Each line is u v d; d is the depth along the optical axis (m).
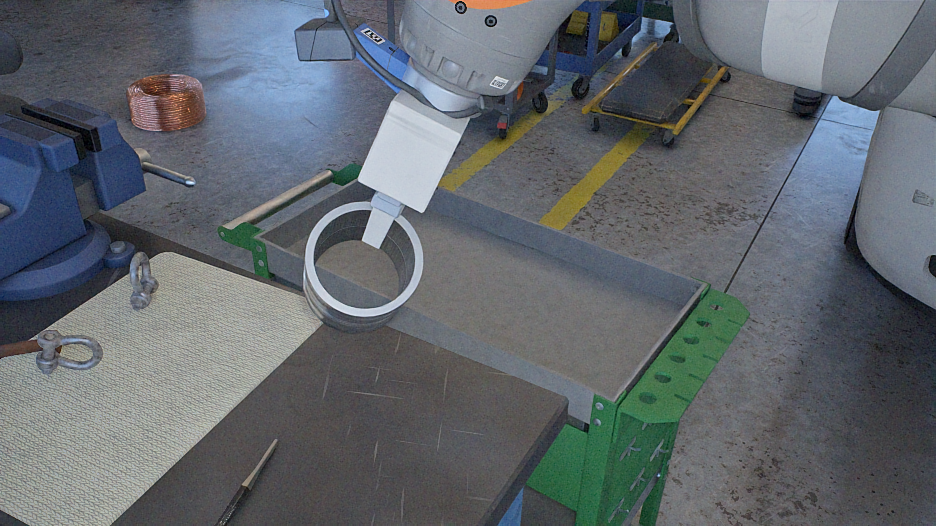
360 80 4.089
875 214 2.191
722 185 3.283
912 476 2.046
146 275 0.977
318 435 0.815
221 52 4.357
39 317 0.957
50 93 3.850
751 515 1.933
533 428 0.831
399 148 0.578
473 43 0.541
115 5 4.964
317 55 0.592
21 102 2.332
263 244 1.412
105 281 1.019
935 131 1.966
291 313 0.969
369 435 0.817
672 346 1.221
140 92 3.542
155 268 1.038
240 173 3.254
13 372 0.872
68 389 0.853
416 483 0.769
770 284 2.721
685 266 2.795
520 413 0.849
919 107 0.452
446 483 0.770
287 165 3.321
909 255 2.101
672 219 3.052
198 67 4.172
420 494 0.758
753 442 2.127
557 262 1.489
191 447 0.796
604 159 3.443
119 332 0.932
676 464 2.057
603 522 1.283
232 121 3.651
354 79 4.097
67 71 4.079
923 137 1.996
